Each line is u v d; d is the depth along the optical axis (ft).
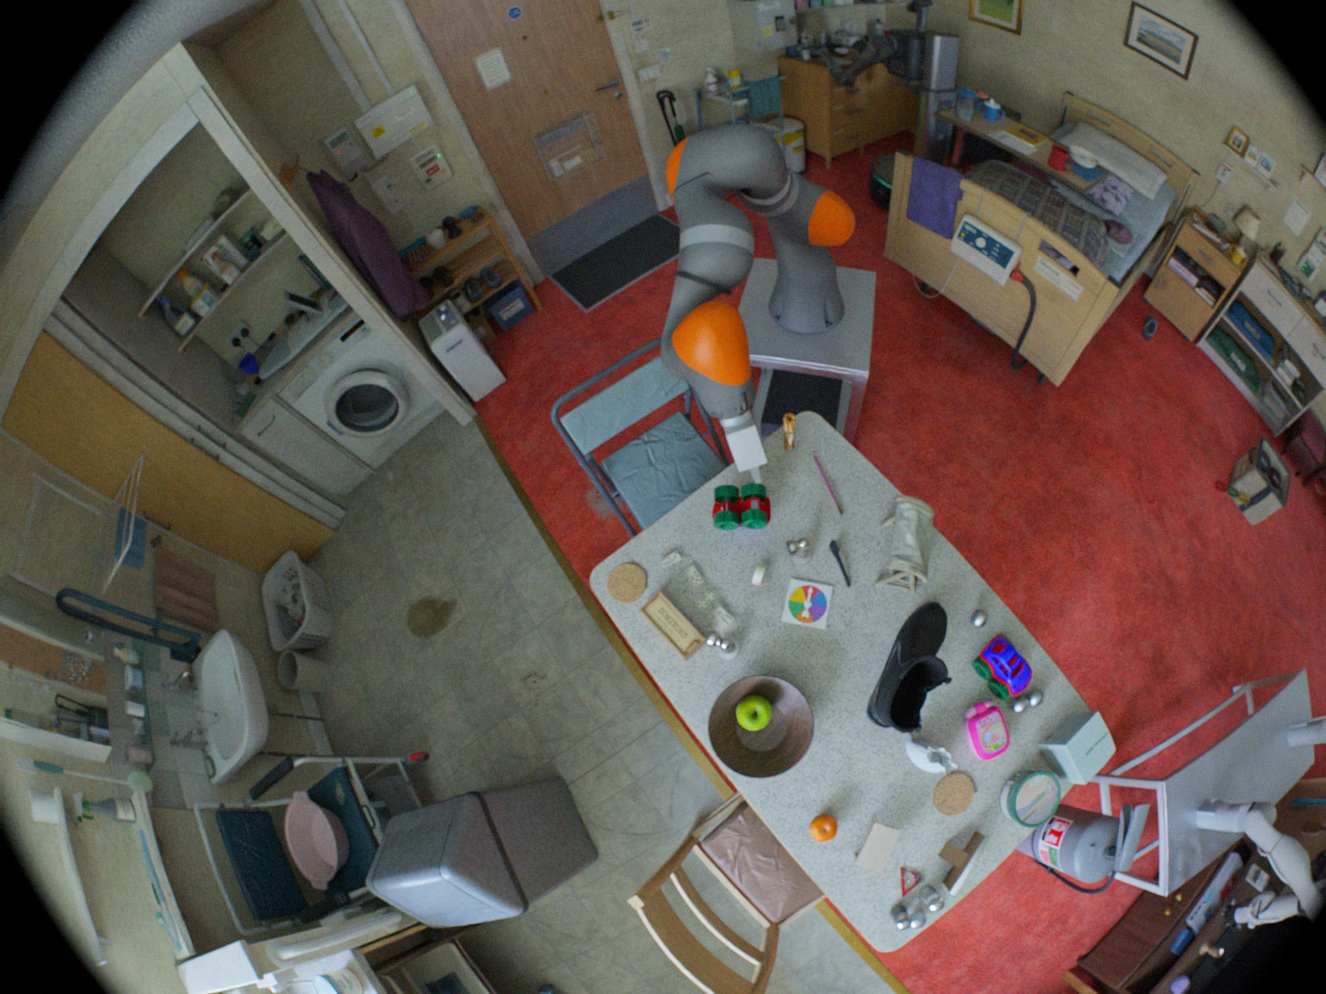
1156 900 2.747
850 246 8.328
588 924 4.694
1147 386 6.067
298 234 4.017
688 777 5.340
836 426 6.278
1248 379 5.260
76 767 1.654
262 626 6.369
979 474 6.141
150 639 3.653
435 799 5.637
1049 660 2.992
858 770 3.015
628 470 5.335
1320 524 3.952
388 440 7.929
